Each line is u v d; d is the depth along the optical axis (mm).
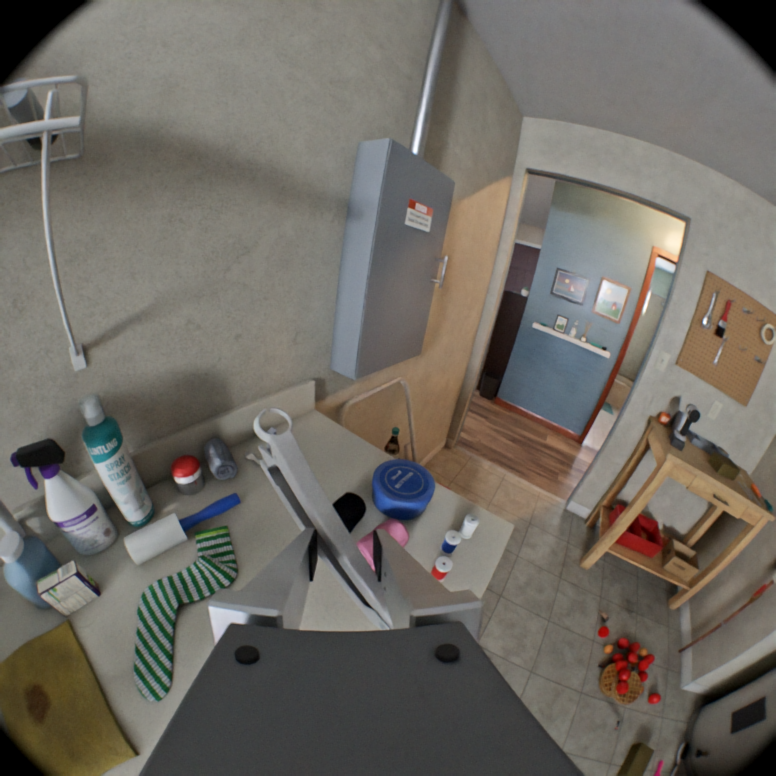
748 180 426
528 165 1240
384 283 702
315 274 631
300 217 521
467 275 1348
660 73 286
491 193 1189
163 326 393
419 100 519
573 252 2135
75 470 311
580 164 1069
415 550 474
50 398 249
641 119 621
